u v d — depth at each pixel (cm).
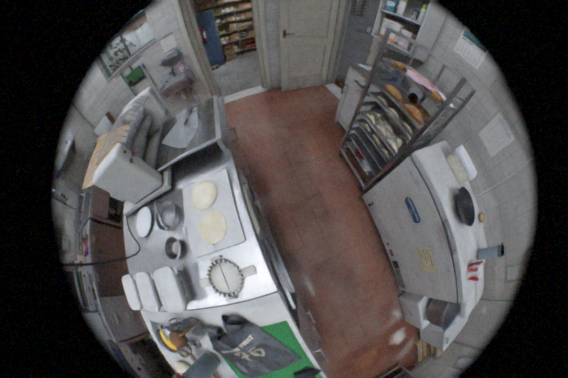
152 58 60.3
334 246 129.7
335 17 86.4
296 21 90.1
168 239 40.7
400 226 96.0
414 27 31.6
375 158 108.5
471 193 57.4
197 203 47.6
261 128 172.6
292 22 90.8
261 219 113.8
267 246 84.5
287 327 36.6
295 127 173.7
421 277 77.6
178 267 41.2
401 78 68.0
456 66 28.2
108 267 49.8
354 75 101.4
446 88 50.5
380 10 33.0
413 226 81.9
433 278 64.7
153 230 45.0
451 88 46.0
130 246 41.0
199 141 48.9
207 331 31.4
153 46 46.4
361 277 119.8
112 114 72.4
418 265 80.8
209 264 42.8
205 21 117.0
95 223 48.2
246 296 40.0
